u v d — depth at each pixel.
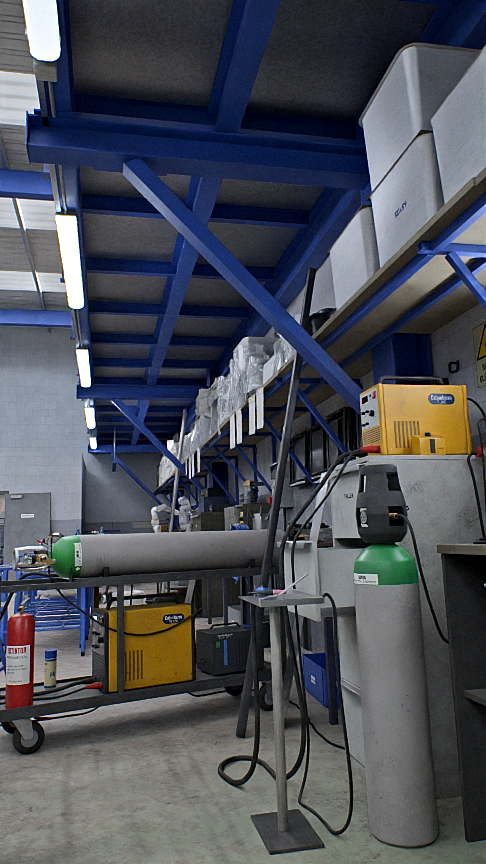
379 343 3.594
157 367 8.366
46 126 3.392
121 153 3.360
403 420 2.788
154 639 3.476
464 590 2.229
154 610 3.502
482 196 2.045
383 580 2.195
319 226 5.050
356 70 3.540
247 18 2.757
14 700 3.079
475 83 2.035
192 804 2.451
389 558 2.218
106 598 11.100
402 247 2.468
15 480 13.339
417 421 2.800
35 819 2.366
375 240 2.911
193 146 3.547
